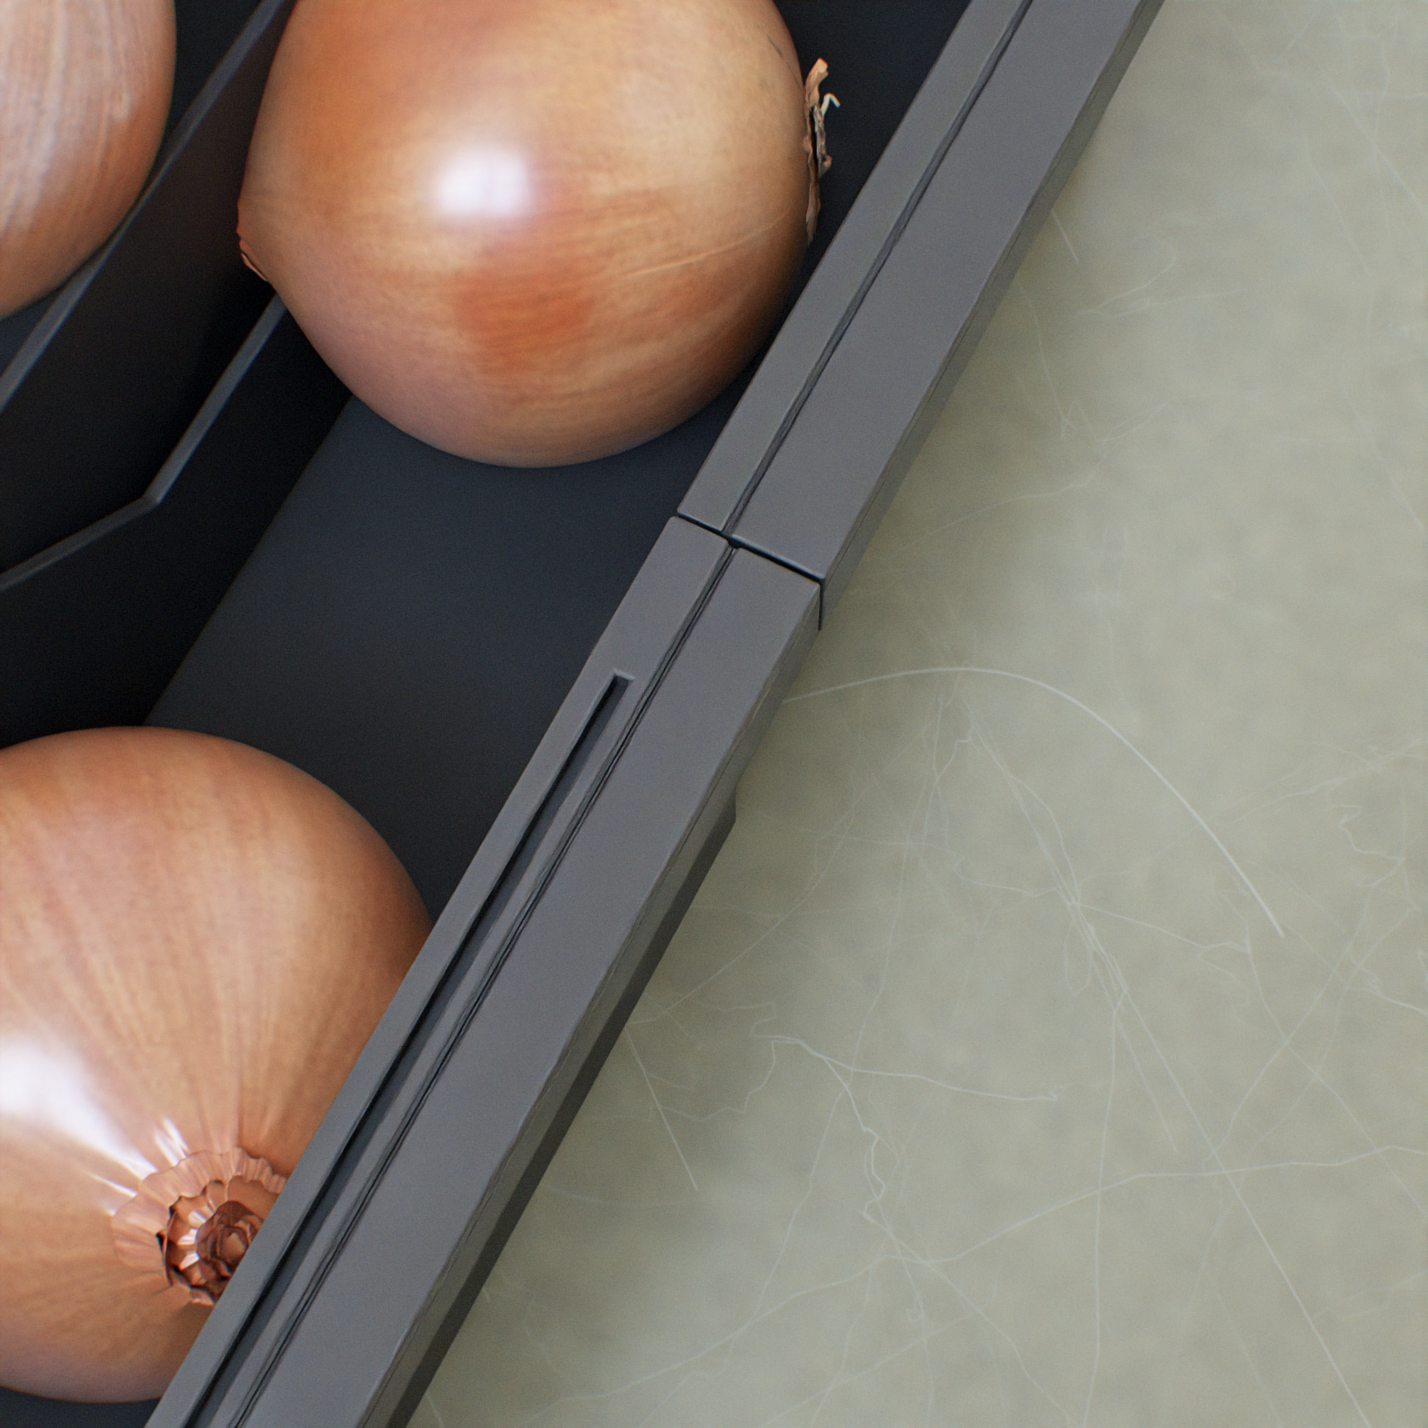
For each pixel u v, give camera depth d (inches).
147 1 13.41
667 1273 15.27
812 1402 15.01
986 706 16.52
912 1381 15.06
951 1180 15.46
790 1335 15.15
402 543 16.53
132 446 15.15
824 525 13.27
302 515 16.60
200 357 15.46
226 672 16.22
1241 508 17.01
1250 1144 15.54
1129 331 17.46
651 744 12.83
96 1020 12.40
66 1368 13.03
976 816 16.26
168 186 14.24
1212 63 18.21
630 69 14.02
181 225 14.56
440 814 15.90
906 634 16.69
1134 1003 15.84
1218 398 17.29
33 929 12.47
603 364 14.45
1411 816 16.26
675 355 14.62
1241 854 16.18
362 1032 13.02
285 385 15.88
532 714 16.13
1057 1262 15.30
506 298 14.12
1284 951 15.96
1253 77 18.17
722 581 13.14
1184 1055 15.73
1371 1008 15.83
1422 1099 15.64
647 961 15.47
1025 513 16.99
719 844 15.95
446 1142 12.14
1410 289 17.58
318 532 16.56
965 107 14.16
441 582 16.44
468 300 14.14
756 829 16.23
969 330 13.87
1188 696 16.54
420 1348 12.18
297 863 13.02
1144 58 18.22
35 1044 12.36
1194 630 16.70
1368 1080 15.68
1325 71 18.18
